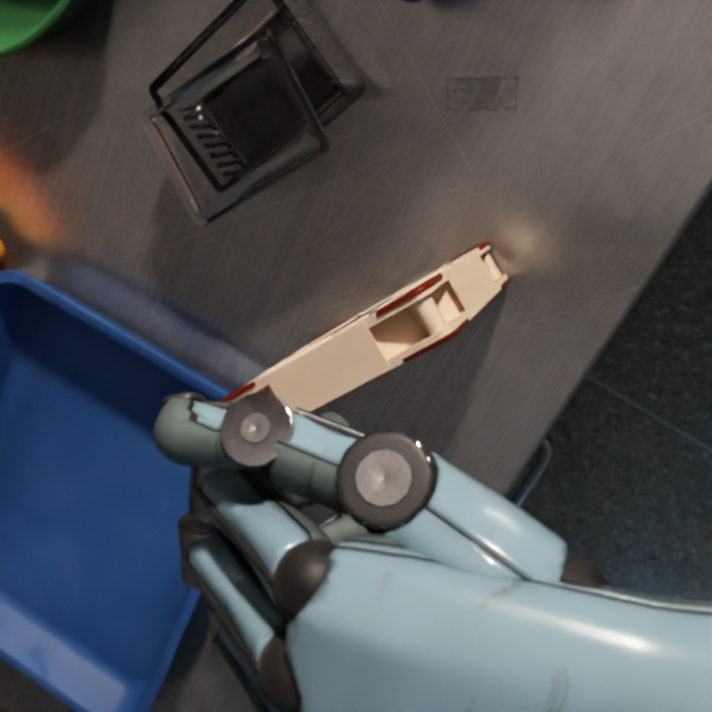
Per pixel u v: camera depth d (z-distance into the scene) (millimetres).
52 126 539
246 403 213
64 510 617
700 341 1280
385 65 454
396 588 179
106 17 506
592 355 454
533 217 446
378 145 466
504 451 486
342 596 182
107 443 586
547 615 171
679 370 1302
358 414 514
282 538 200
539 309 458
